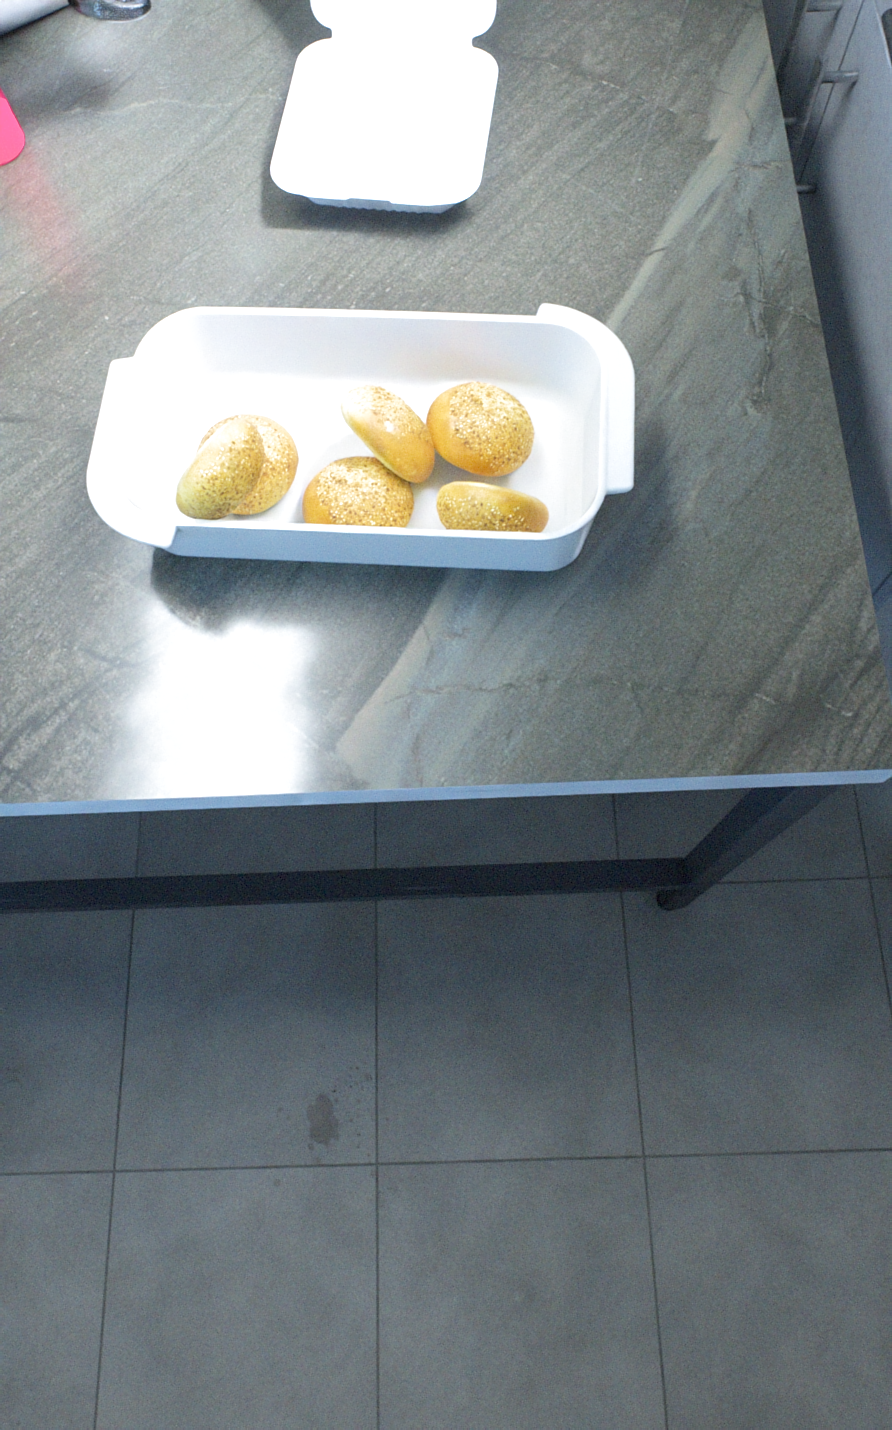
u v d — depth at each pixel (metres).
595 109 0.828
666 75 0.837
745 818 0.860
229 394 0.729
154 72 0.861
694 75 0.836
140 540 0.626
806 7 0.960
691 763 0.639
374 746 0.650
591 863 1.135
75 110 0.849
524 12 0.868
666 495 0.704
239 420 0.616
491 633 0.674
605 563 0.688
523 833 1.368
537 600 0.681
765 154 0.805
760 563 0.684
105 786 0.648
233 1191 1.232
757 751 0.640
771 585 0.678
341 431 0.715
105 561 0.703
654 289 0.764
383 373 0.716
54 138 0.839
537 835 1.367
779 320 0.750
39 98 0.855
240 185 0.814
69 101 0.853
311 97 0.811
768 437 0.717
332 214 0.801
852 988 1.285
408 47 0.813
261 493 0.675
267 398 0.726
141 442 0.672
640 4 0.866
